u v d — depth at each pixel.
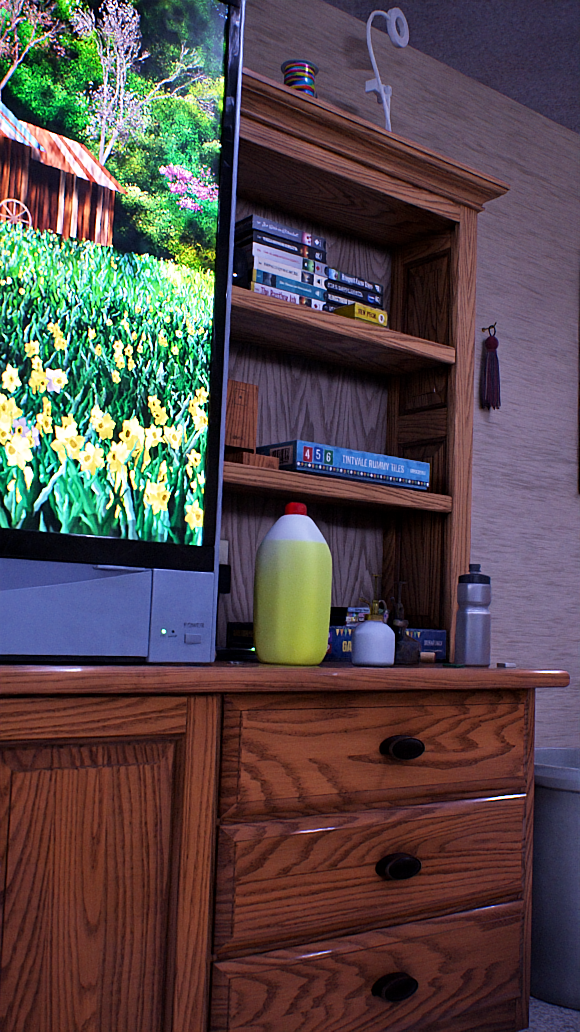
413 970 1.859
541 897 2.254
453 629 2.271
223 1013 1.611
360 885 1.792
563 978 2.201
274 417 2.338
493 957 1.991
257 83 1.953
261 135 2.013
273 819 1.706
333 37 2.538
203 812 1.603
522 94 2.925
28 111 1.495
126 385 1.572
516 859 2.047
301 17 2.477
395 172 2.220
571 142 3.122
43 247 1.499
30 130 1.496
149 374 1.598
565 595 2.984
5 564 1.436
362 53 2.597
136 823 1.530
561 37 2.634
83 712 1.487
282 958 1.689
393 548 2.494
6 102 1.475
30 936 1.419
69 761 1.475
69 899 1.458
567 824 2.228
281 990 1.676
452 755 1.950
